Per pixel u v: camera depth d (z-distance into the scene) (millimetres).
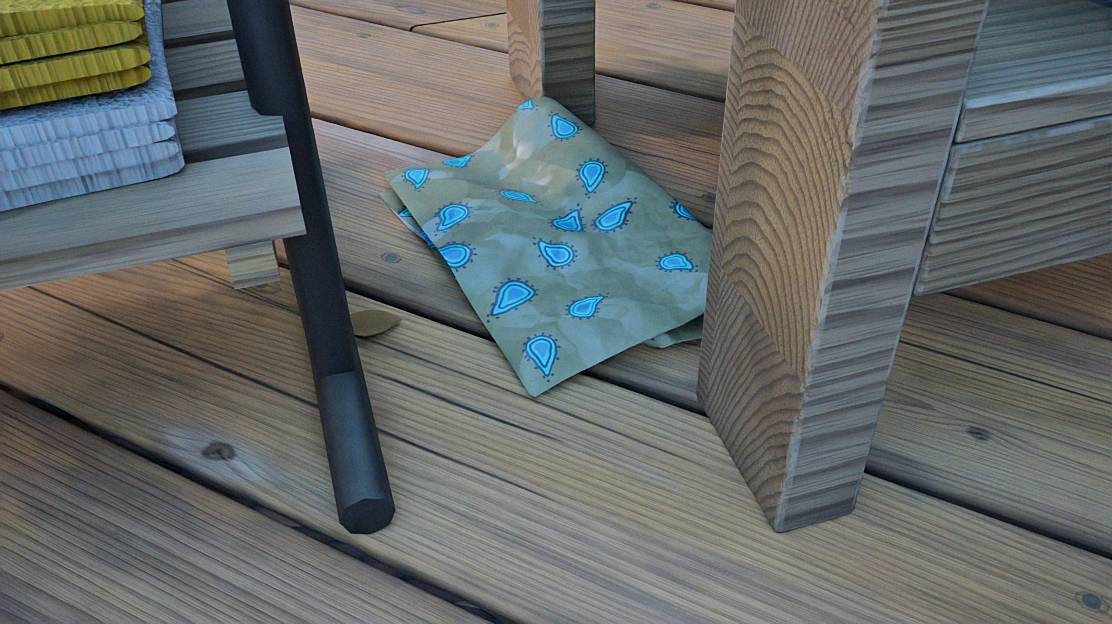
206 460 479
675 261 558
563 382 513
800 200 352
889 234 341
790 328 381
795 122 344
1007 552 429
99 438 492
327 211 439
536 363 509
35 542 446
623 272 557
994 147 330
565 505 454
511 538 441
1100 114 335
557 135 641
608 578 425
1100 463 465
